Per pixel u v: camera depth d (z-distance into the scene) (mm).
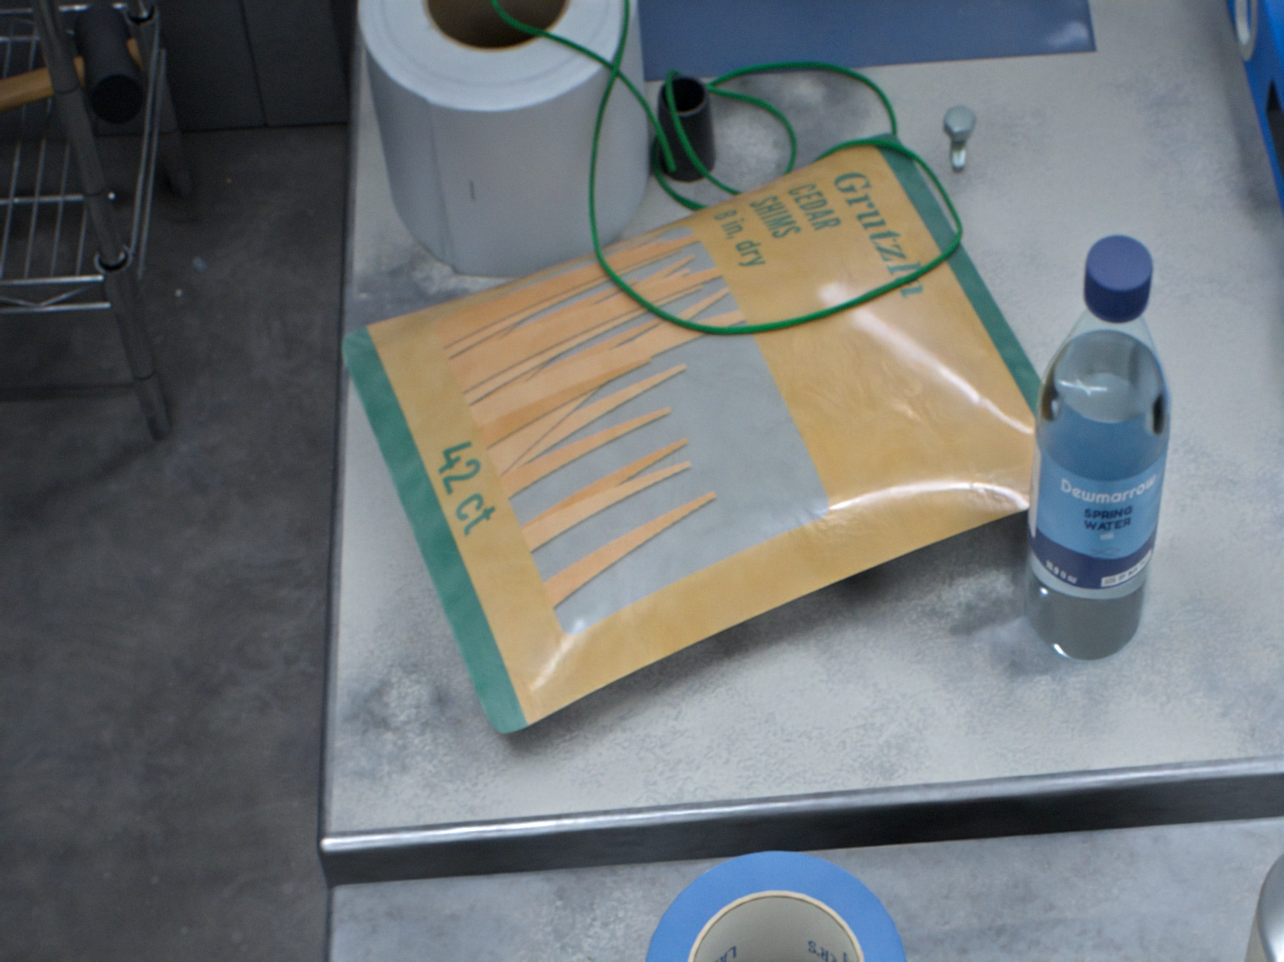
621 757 1197
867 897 1064
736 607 1198
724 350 1245
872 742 1202
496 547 1205
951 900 1123
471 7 1353
